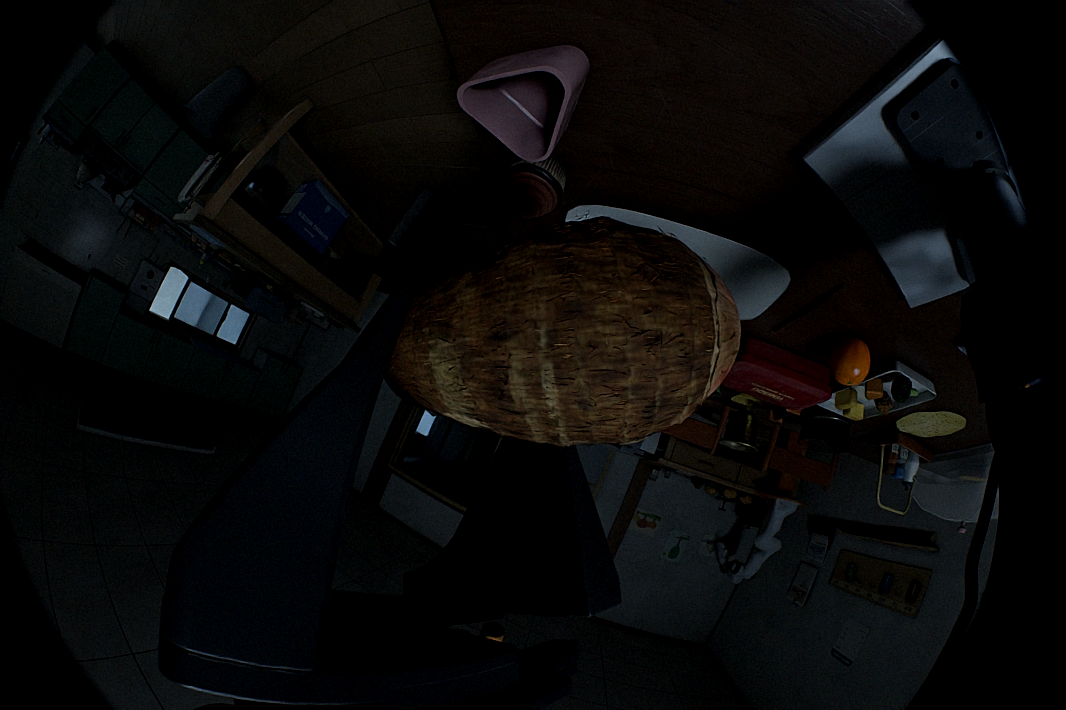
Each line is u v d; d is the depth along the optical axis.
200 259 1.977
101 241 1.019
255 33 0.567
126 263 1.356
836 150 0.098
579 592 0.064
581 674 1.353
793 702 0.551
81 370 0.965
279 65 0.775
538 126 0.219
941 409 0.167
